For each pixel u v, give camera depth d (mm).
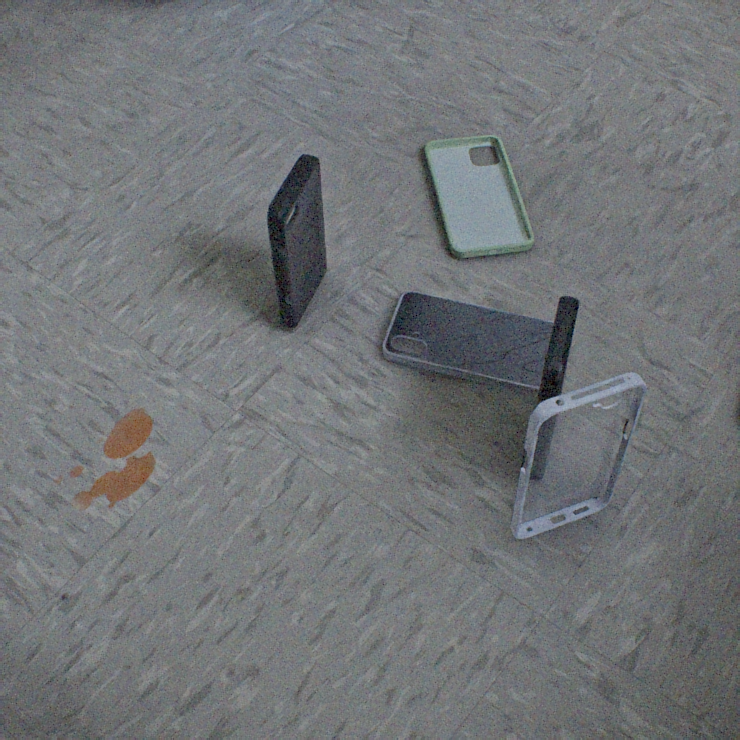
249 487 856
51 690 753
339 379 916
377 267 990
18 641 776
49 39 1221
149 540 828
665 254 995
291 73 1162
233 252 1005
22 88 1166
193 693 753
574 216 1025
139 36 1215
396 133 1099
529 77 1153
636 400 726
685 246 1001
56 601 797
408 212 1031
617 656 764
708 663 757
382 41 1194
